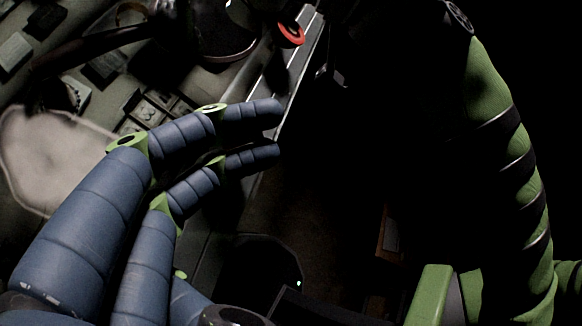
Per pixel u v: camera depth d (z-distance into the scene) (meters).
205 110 0.084
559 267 0.183
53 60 0.097
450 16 0.113
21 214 0.275
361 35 0.145
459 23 0.111
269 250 1.006
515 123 0.104
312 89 1.840
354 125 2.189
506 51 4.793
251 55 0.811
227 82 0.736
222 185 0.089
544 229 0.095
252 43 0.240
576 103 1.502
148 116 0.542
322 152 1.781
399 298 2.421
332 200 1.767
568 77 1.559
